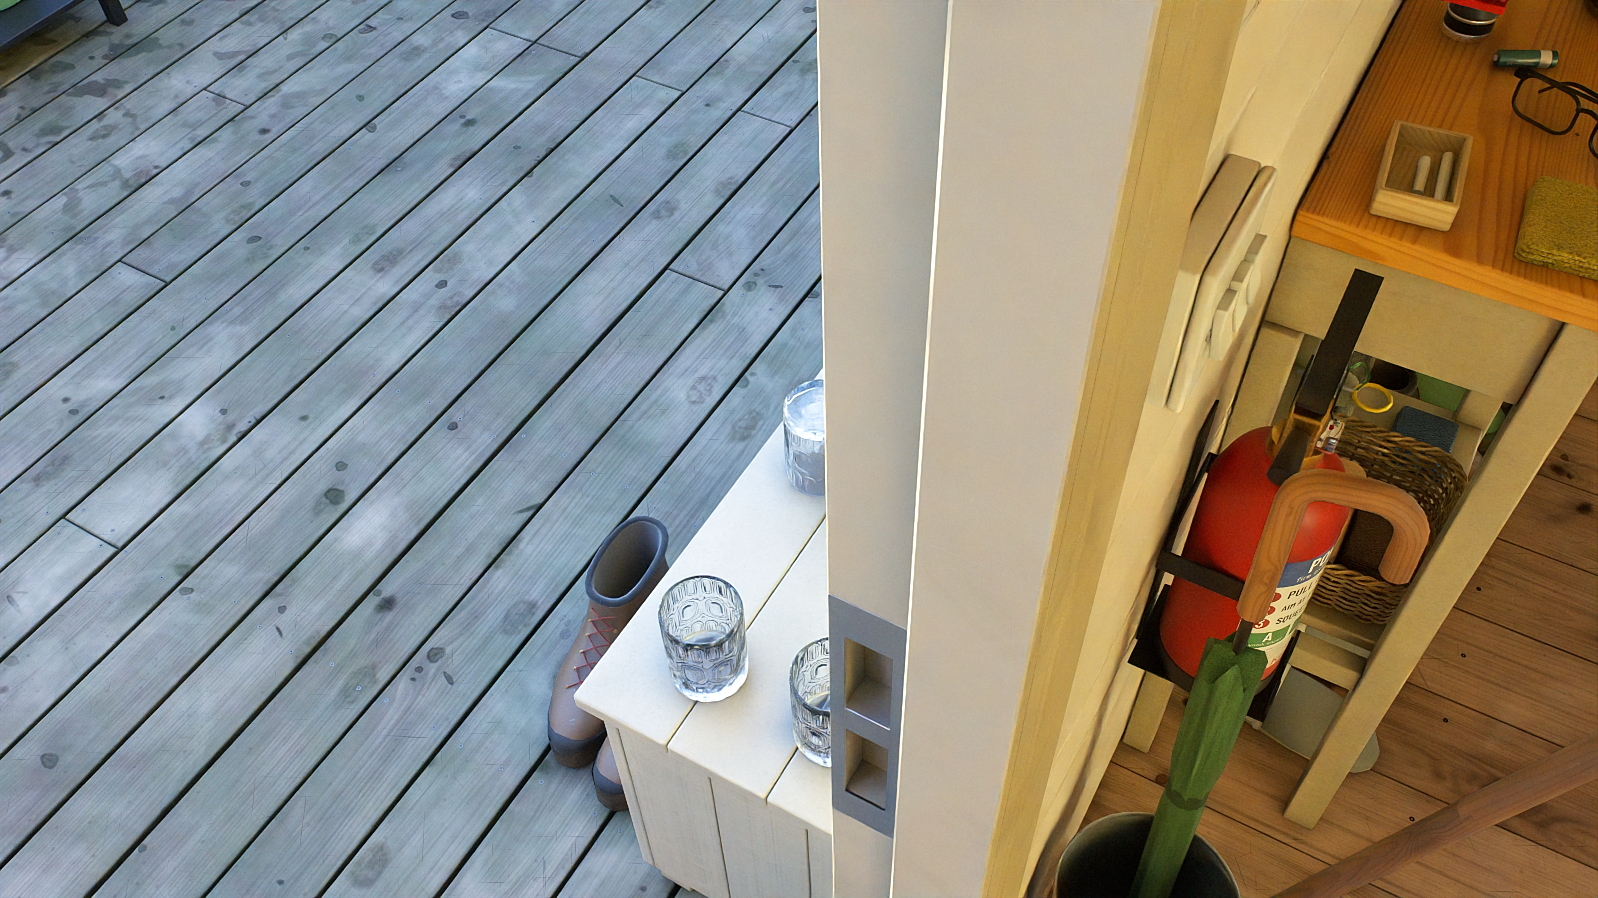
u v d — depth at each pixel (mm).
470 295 2326
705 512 2009
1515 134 1102
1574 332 1014
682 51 2779
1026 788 730
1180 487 1088
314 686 1837
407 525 2009
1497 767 1711
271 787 1742
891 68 388
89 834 1707
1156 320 502
